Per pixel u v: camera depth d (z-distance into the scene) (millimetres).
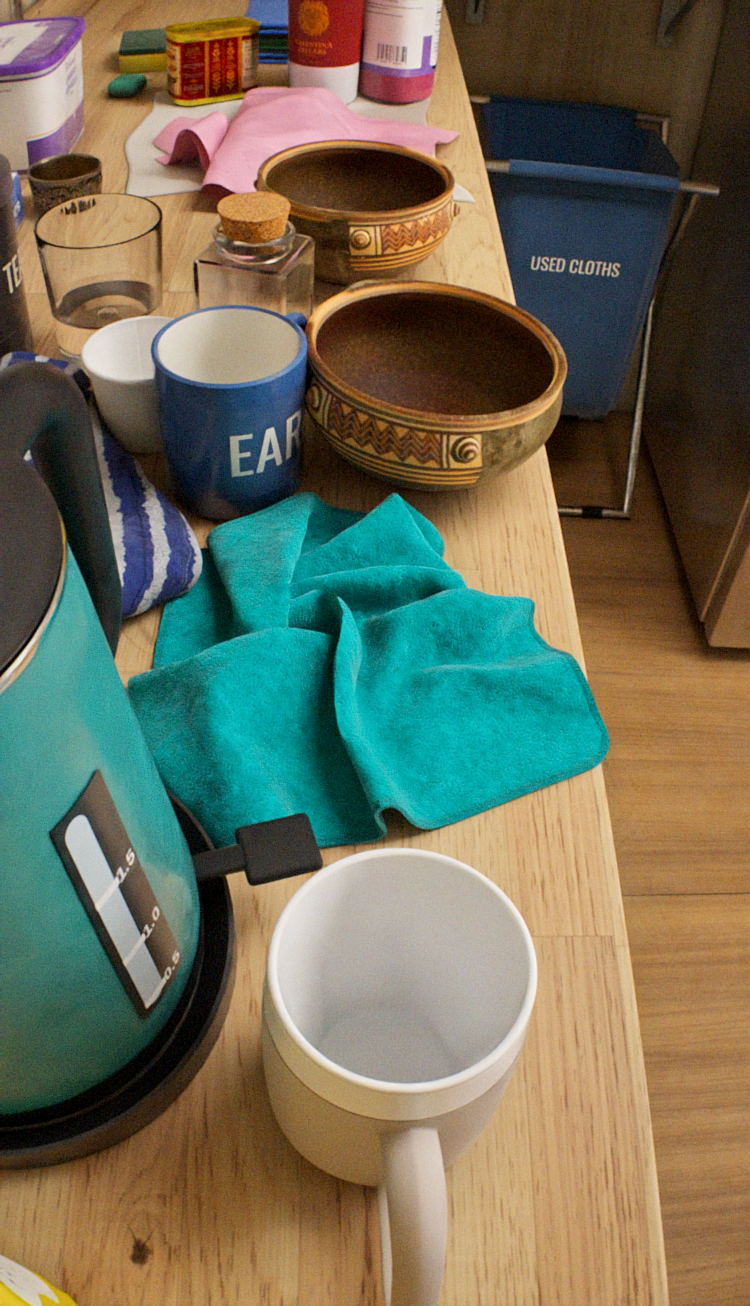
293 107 918
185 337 551
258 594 494
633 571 1879
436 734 474
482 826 450
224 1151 348
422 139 939
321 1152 314
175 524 541
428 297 614
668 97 1684
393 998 366
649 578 1870
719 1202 1135
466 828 448
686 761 1596
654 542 1937
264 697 464
